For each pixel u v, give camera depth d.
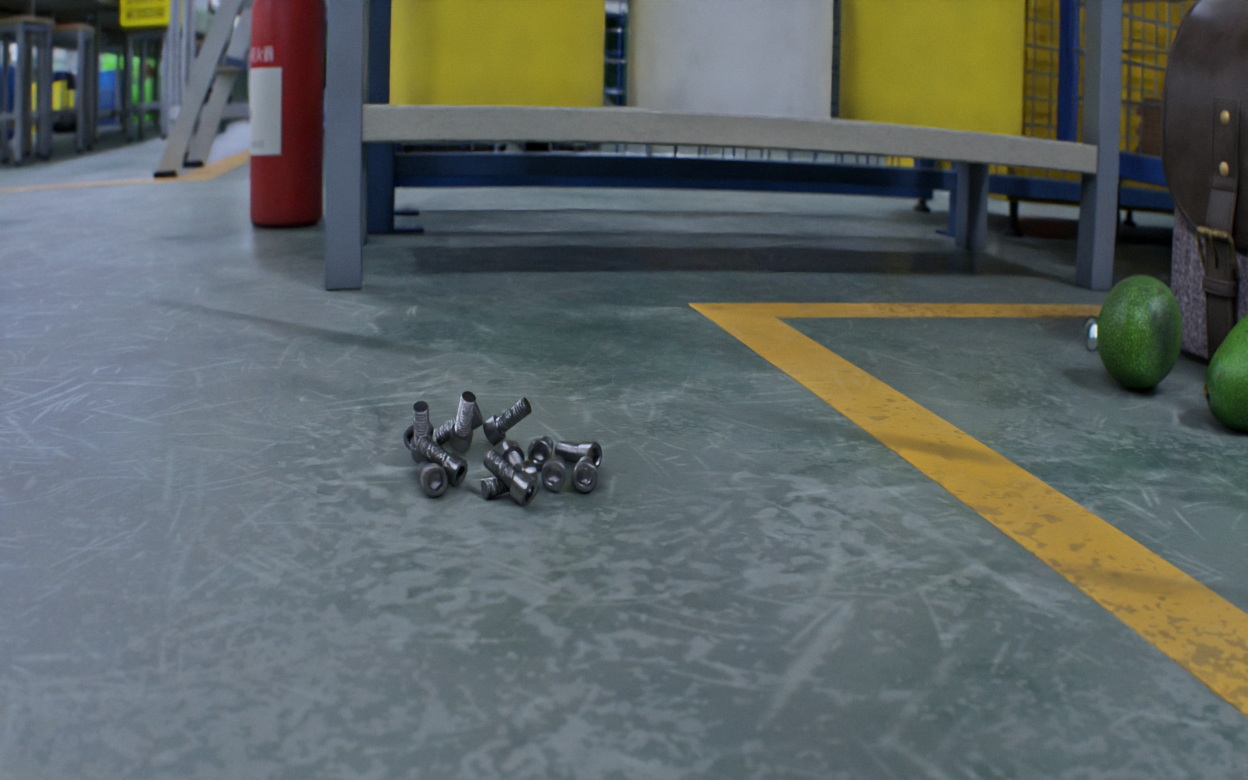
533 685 0.329
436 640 0.354
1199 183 0.761
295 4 1.370
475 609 0.378
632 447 0.562
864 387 0.694
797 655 0.352
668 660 0.348
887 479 0.524
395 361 0.722
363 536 0.435
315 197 1.444
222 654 0.331
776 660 0.348
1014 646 0.354
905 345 0.827
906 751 0.295
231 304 0.901
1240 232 0.728
